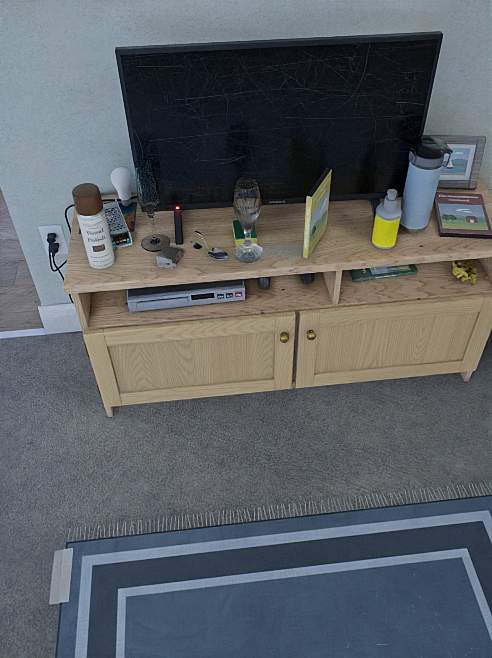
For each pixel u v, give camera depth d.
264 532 1.689
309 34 1.591
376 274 1.791
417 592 1.572
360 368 1.917
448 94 1.752
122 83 1.422
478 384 2.035
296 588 1.584
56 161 1.766
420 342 1.860
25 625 1.540
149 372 1.822
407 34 1.398
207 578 1.606
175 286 1.716
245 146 1.558
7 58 1.552
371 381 2.051
